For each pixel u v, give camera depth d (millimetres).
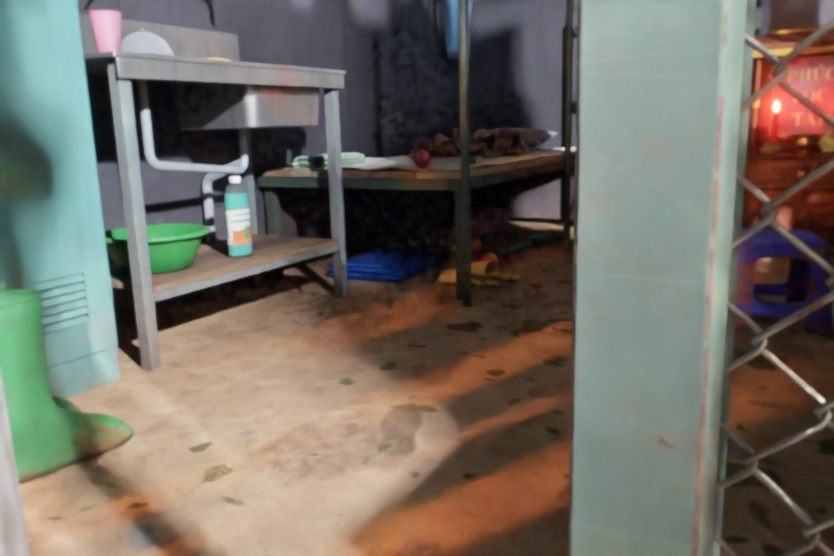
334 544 1078
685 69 237
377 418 1538
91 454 1376
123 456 1392
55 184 1637
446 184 2445
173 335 2209
